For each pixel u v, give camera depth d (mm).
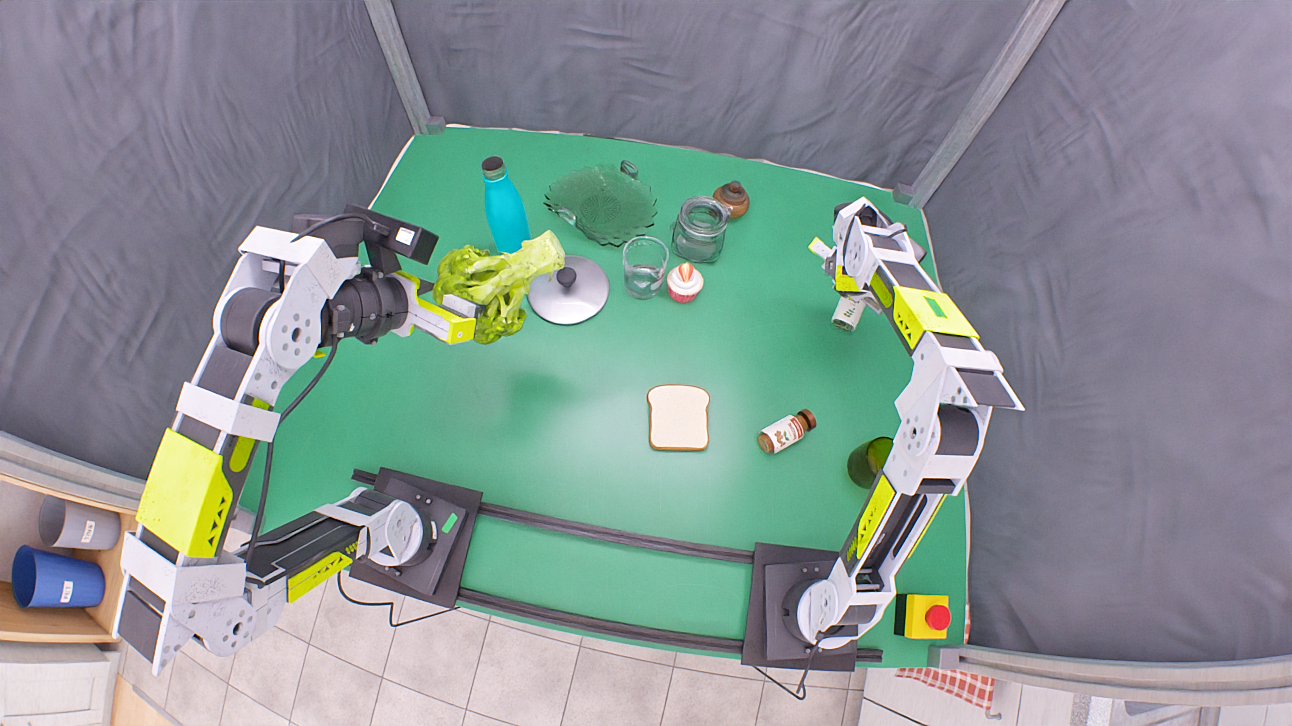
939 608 549
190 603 224
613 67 873
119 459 439
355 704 1155
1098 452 429
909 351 392
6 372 268
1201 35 215
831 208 965
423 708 1166
